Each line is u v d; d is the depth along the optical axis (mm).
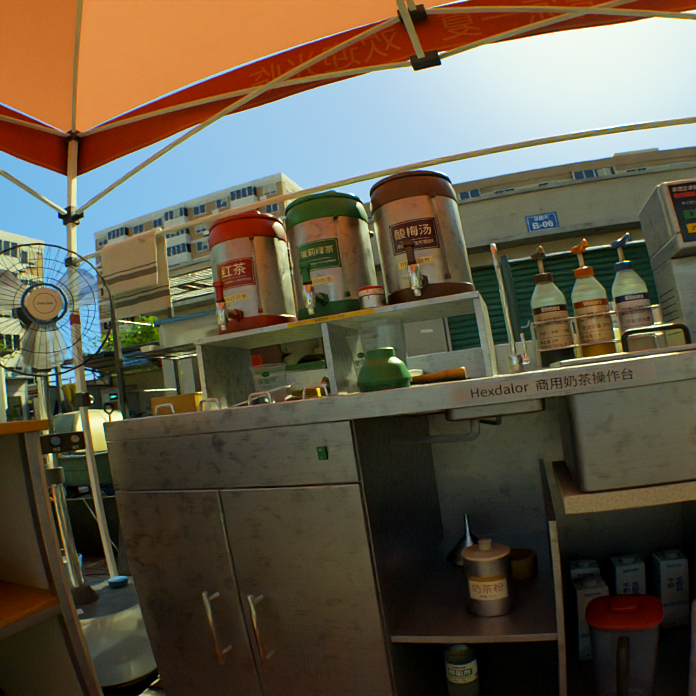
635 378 688
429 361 1415
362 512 814
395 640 826
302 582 845
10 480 958
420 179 1190
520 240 5088
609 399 710
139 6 1367
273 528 863
